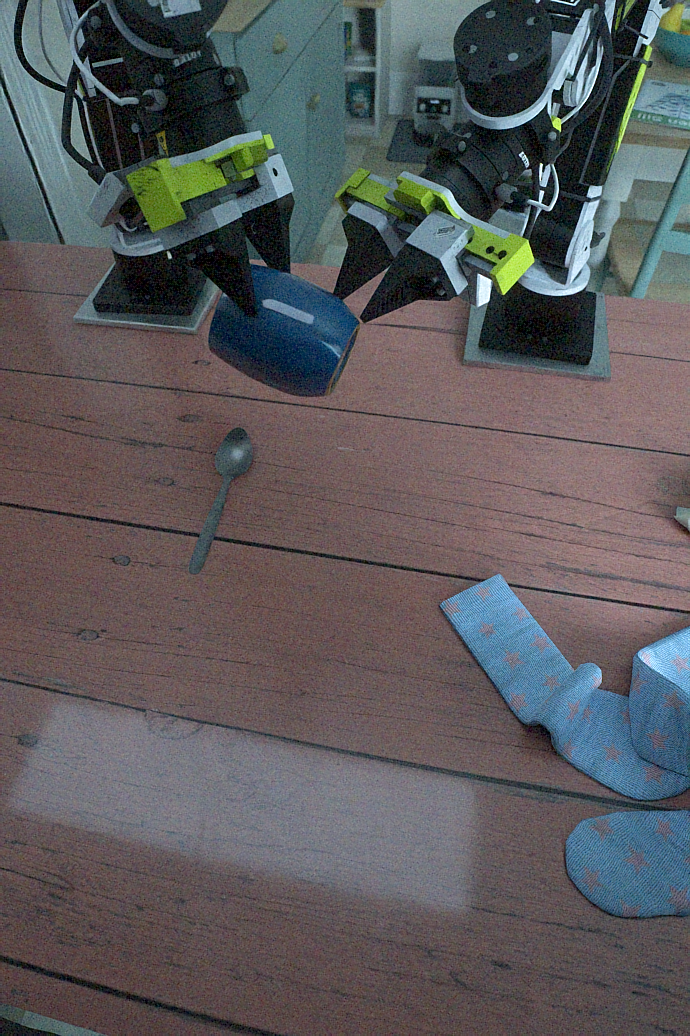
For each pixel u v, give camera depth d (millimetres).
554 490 698
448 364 826
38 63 1385
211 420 774
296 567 646
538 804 506
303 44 1883
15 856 490
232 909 467
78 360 849
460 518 678
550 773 520
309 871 481
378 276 949
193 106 375
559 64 412
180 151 393
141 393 806
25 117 1356
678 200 1236
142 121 394
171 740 544
